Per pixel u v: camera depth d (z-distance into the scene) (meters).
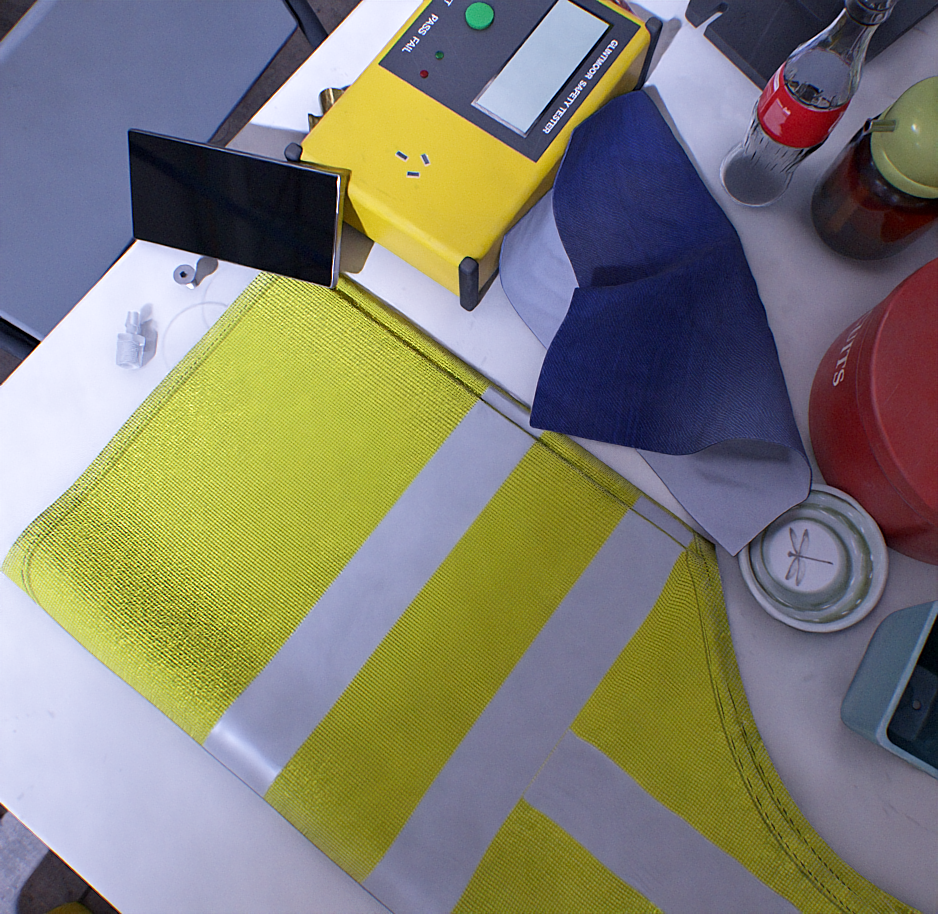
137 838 0.452
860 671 0.443
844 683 0.472
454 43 0.501
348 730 0.452
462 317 0.525
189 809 0.456
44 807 0.456
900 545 0.475
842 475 0.475
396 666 0.464
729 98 0.563
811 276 0.532
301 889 0.446
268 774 0.434
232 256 0.514
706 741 0.454
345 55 0.571
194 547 0.479
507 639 0.467
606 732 0.456
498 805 0.446
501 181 0.479
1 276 0.605
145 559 0.475
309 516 0.484
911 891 0.446
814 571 0.478
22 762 0.461
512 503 0.486
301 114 0.560
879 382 0.423
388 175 0.480
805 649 0.476
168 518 0.484
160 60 0.639
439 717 0.457
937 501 0.409
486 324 0.524
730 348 0.516
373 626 0.469
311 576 0.476
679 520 0.491
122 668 0.453
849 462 0.461
